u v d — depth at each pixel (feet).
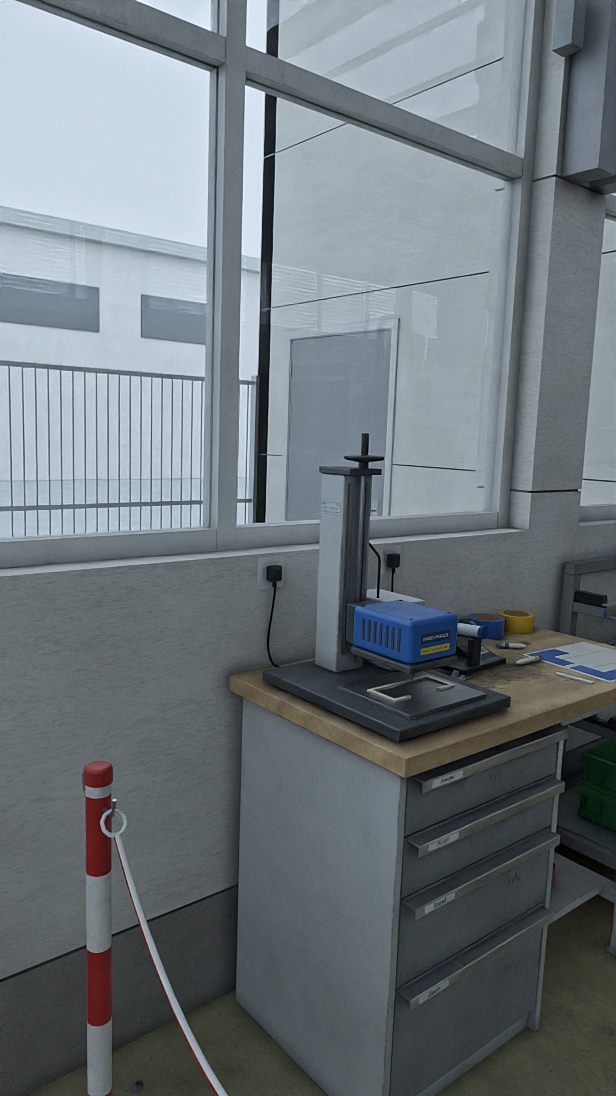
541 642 7.600
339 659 6.020
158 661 5.887
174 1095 5.718
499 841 5.764
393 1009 5.227
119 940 6.003
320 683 5.765
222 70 5.916
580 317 8.707
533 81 8.097
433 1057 5.605
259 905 6.309
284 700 5.711
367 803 5.210
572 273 8.503
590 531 9.431
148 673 5.847
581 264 8.585
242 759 6.365
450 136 7.463
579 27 7.652
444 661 5.474
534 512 8.656
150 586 5.758
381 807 5.106
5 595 5.095
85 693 5.546
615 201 9.324
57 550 5.570
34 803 5.416
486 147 7.796
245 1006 6.576
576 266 8.532
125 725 5.783
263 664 6.528
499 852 5.785
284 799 5.945
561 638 7.781
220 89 5.952
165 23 5.548
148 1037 6.252
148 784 5.978
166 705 5.984
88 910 4.369
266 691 5.893
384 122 6.929
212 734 6.294
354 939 5.407
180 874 6.282
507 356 8.479
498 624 7.686
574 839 8.314
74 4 5.142
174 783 6.127
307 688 5.643
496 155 7.904
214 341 6.242
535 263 8.342
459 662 6.646
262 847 6.221
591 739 10.116
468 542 8.004
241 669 6.390
